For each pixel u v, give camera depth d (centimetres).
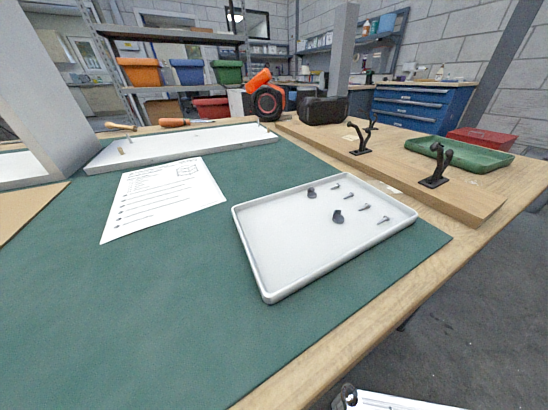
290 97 356.7
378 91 226.6
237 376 11.2
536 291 94.1
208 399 10.4
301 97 82.1
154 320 13.8
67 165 34.5
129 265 17.9
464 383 66.4
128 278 16.8
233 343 12.6
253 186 30.6
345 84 94.3
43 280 16.7
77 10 434.4
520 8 144.2
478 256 112.5
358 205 25.3
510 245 119.4
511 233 128.3
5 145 52.4
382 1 232.9
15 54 30.0
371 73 235.6
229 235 21.2
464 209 22.7
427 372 68.9
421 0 197.8
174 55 595.4
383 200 25.9
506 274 102.2
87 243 20.4
